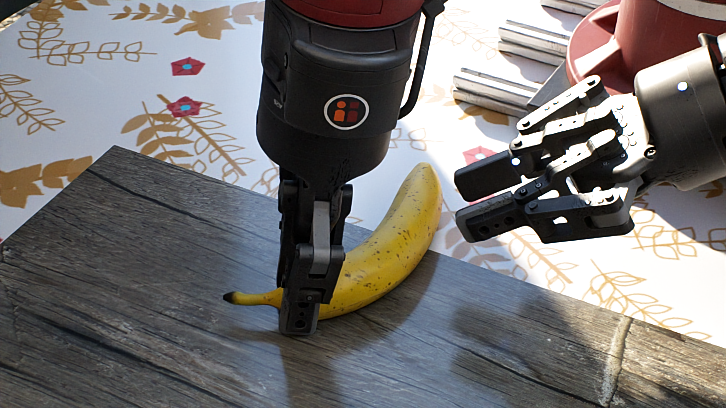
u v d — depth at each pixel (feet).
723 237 3.753
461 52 4.339
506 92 4.083
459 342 3.486
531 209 3.368
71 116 4.127
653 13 3.863
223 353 3.464
